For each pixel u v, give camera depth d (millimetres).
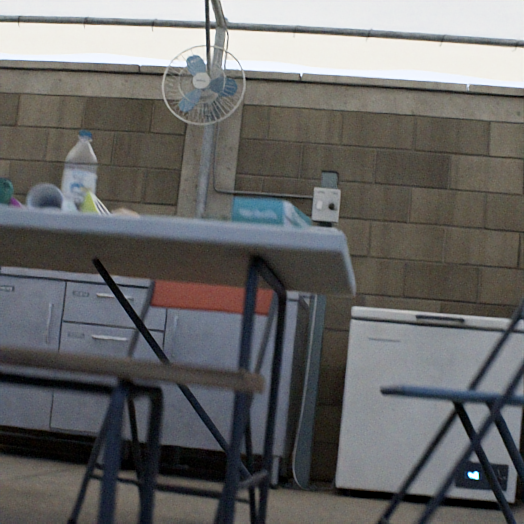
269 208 2001
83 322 4673
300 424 4698
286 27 5448
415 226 5330
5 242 2247
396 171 5384
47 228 1998
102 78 5662
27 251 2373
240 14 5434
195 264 2302
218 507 2673
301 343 4948
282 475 4955
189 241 1963
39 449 5365
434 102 5417
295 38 5503
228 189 5476
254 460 5243
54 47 5671
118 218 1981
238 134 5516
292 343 4544
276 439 4488
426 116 5413
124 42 5624
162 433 4552
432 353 4474
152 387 1617
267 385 4529
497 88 5366
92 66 5658
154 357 4609
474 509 4331
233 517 1942
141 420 4572
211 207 5472
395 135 5415
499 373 4426
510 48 5351
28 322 4704
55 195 2206
